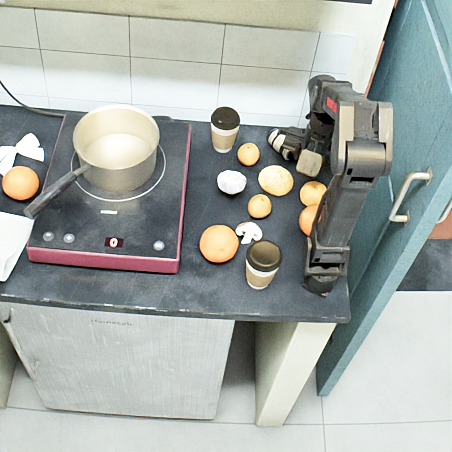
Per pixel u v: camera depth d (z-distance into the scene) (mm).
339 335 1580
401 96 1286
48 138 1337
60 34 1256
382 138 912
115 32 1256
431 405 1770
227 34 1265
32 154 1291
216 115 1316
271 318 1095
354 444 1657
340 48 1296
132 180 1168
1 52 1286
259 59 1313
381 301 1308
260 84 1363
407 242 1143
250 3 1225
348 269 1587
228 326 1176
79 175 1199
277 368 1367
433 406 1768
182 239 1189
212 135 1346
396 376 1836
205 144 1387
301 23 1262
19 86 1356
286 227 1242
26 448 1526
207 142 1392
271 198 1295
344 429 1690
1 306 1126
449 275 2151
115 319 1154
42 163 1282
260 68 1331
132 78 1344
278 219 1255
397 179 1253
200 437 1626
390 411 1745
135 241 1103
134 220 1138
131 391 1458
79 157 1160
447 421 1733
